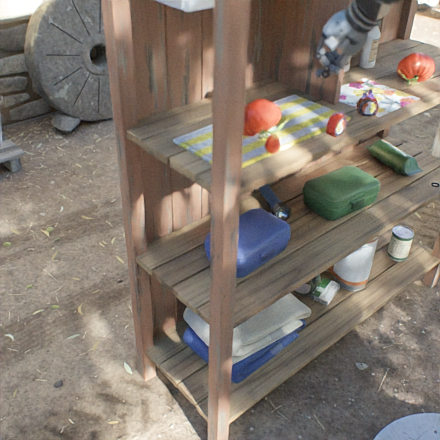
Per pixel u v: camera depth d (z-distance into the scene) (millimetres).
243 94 902
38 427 1556
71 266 2133
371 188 1585
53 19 2784
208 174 1053
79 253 2199
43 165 2765
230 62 850
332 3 1234
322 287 1829
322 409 1630
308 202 1600
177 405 1629
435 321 1940
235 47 843
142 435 1545
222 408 1369
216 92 899
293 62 1389
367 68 1560
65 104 2970
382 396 1674
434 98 1392
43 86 2868
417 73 1426
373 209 1614
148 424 1574
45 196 2531
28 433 1540
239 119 923
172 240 1466
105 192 2574
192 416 1599
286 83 1434
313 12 1284
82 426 1563
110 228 2343
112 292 2018
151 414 1601
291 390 1682
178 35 1214
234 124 921
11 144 2746
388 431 1518
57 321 1894
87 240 2271
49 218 2389
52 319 1901
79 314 1924
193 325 1567
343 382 1713
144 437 1540
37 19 2777
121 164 1265
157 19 1159
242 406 1466
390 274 1926
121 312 1937
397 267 1958
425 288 2081
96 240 2272
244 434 1554
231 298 1163
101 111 3128
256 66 1425
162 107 1277
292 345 1646
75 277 2082
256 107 1122
